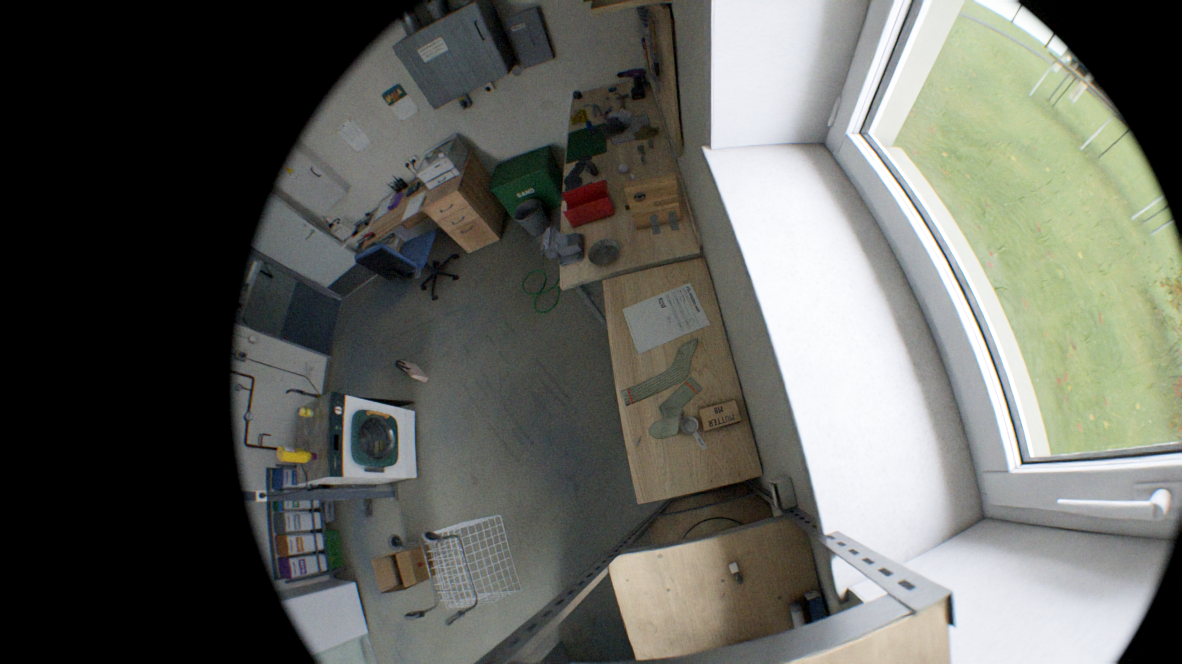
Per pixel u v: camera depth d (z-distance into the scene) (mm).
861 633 169
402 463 1696
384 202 1702
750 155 596
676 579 547
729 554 562
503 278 2277
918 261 448
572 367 2080
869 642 164
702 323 1130
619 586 540
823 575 518
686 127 852
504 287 2254
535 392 2032
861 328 489
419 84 950
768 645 188
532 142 2038
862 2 272
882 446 441
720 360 1097
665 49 649
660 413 1049
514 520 1804
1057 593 164
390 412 1676
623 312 1140
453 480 1851
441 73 972
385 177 1567
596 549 1780
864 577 391
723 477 999
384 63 775
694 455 1015
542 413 1996
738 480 996
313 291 2376
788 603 535
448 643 1495
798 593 540
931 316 478
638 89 1572
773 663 165
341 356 2101
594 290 1420
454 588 1634
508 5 889
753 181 572
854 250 530
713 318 1137
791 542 568
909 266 475
